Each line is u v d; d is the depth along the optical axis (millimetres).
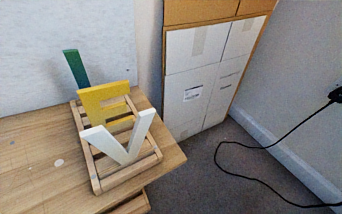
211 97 782
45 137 395
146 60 540
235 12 563
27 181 333
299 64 684
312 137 732
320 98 666
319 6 599
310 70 662
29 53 353
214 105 843
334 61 606
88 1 339
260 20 636
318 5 600
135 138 278
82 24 359
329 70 622
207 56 600
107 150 260
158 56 554
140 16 437
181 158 394
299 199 770
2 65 349
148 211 655
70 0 327
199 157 836
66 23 346
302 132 756
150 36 489
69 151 377
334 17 579
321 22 604
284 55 716
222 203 710
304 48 658
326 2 585
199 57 582
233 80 792
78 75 372
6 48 334
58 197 319
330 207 766
